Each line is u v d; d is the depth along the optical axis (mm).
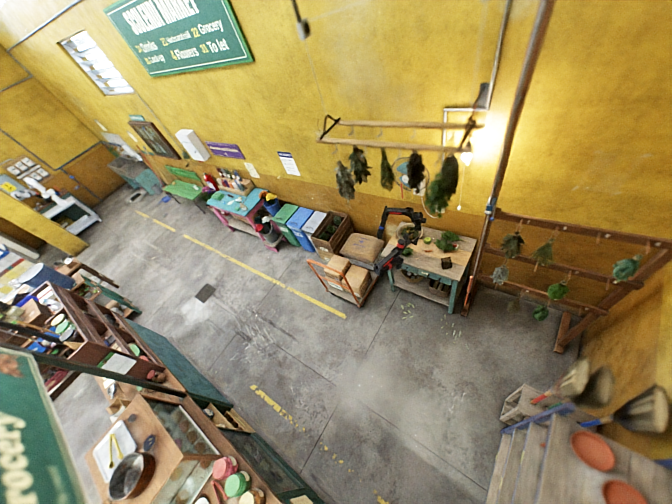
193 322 4080
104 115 5817
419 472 2294
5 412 1012
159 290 4777
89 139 7455
